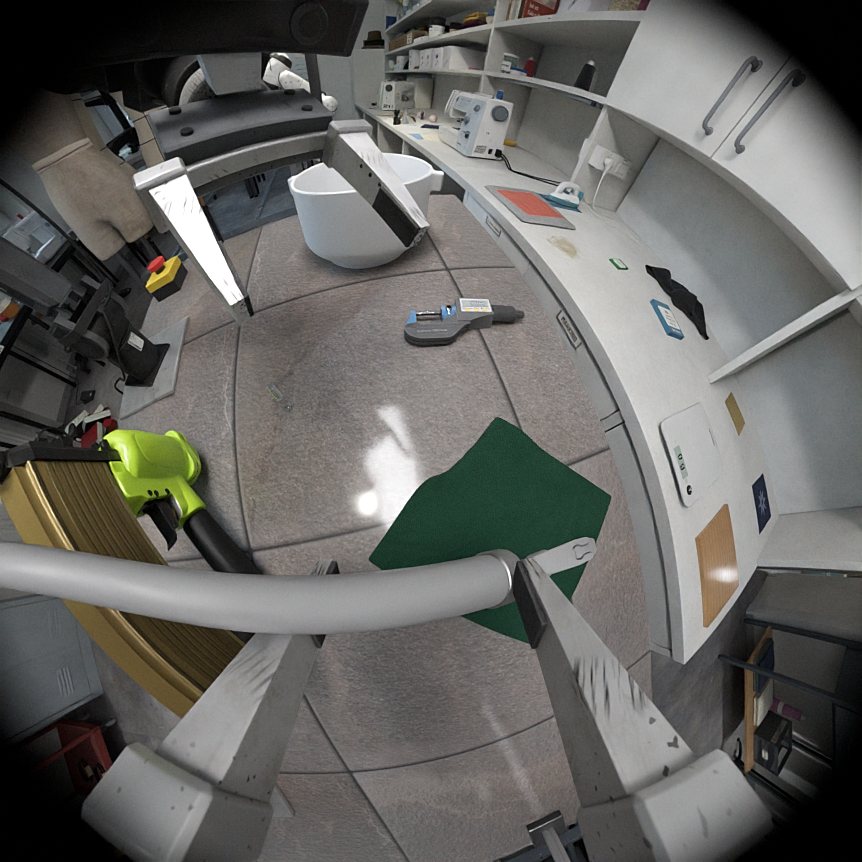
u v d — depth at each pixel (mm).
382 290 355
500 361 335
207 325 318
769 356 364
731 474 383
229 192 1826
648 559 393
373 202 98
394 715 198
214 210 1674
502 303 367
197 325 318
